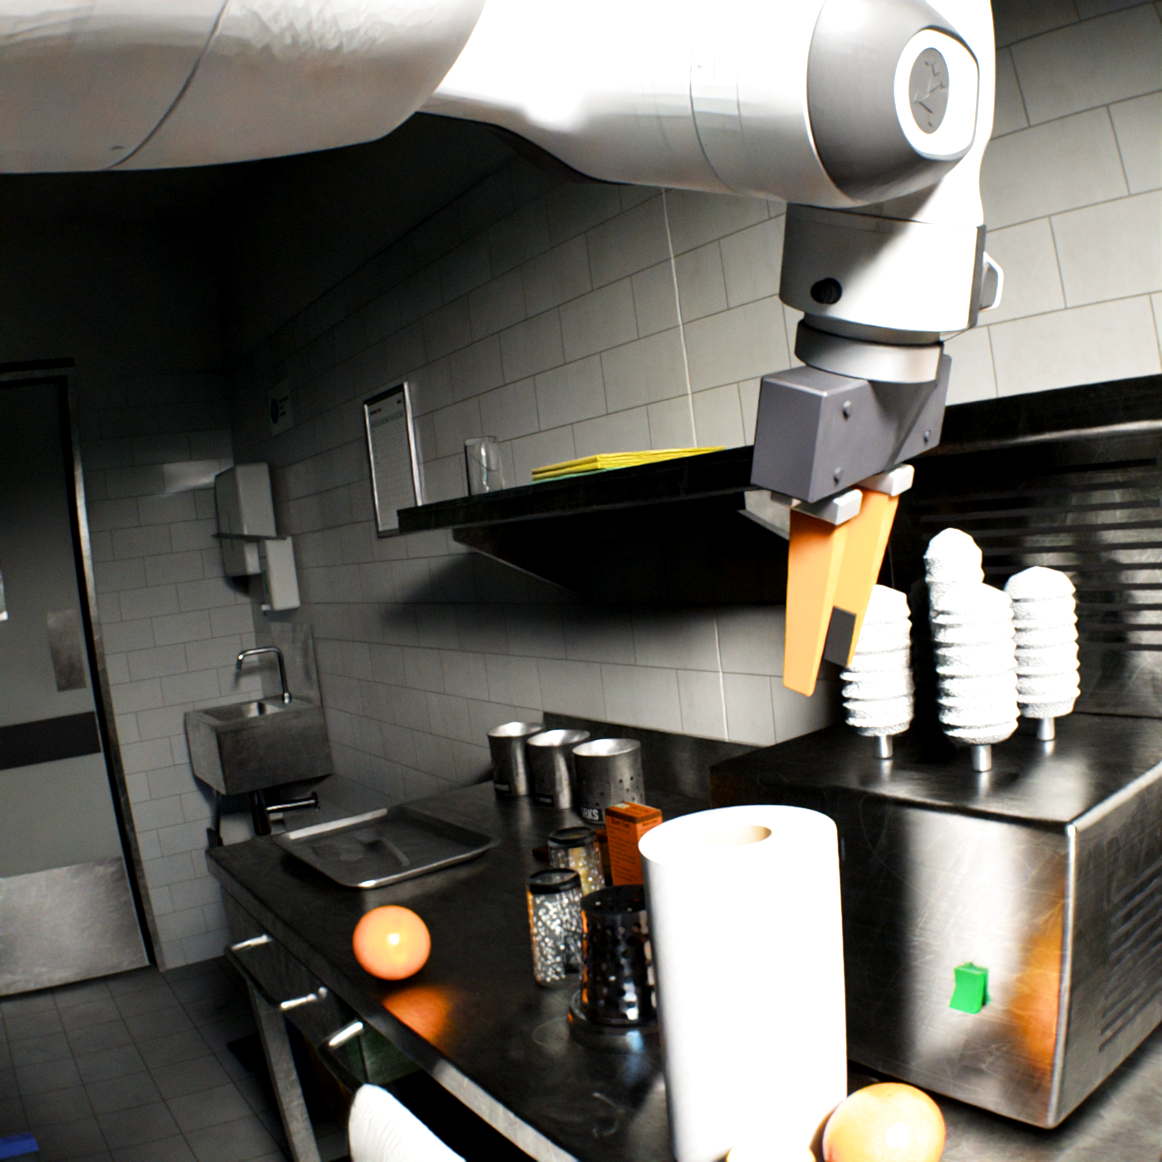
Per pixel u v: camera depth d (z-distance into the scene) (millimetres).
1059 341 953
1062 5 848
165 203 3046
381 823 1586
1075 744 697
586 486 1211
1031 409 733
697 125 330
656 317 1474
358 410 2415
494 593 1978
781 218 1242
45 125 138
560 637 1804
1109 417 677
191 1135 2115
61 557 3085
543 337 1723
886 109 299
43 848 3020
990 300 465
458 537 1583
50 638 3060
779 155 319
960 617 650
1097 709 767
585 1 341
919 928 638
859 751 779
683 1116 611
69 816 3077
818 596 479
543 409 1753
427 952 986
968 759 708
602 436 1624
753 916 571
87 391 3079
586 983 868
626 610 1633
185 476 3271
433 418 2096
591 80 346
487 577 1993
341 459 2541
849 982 697
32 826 3003
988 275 455
